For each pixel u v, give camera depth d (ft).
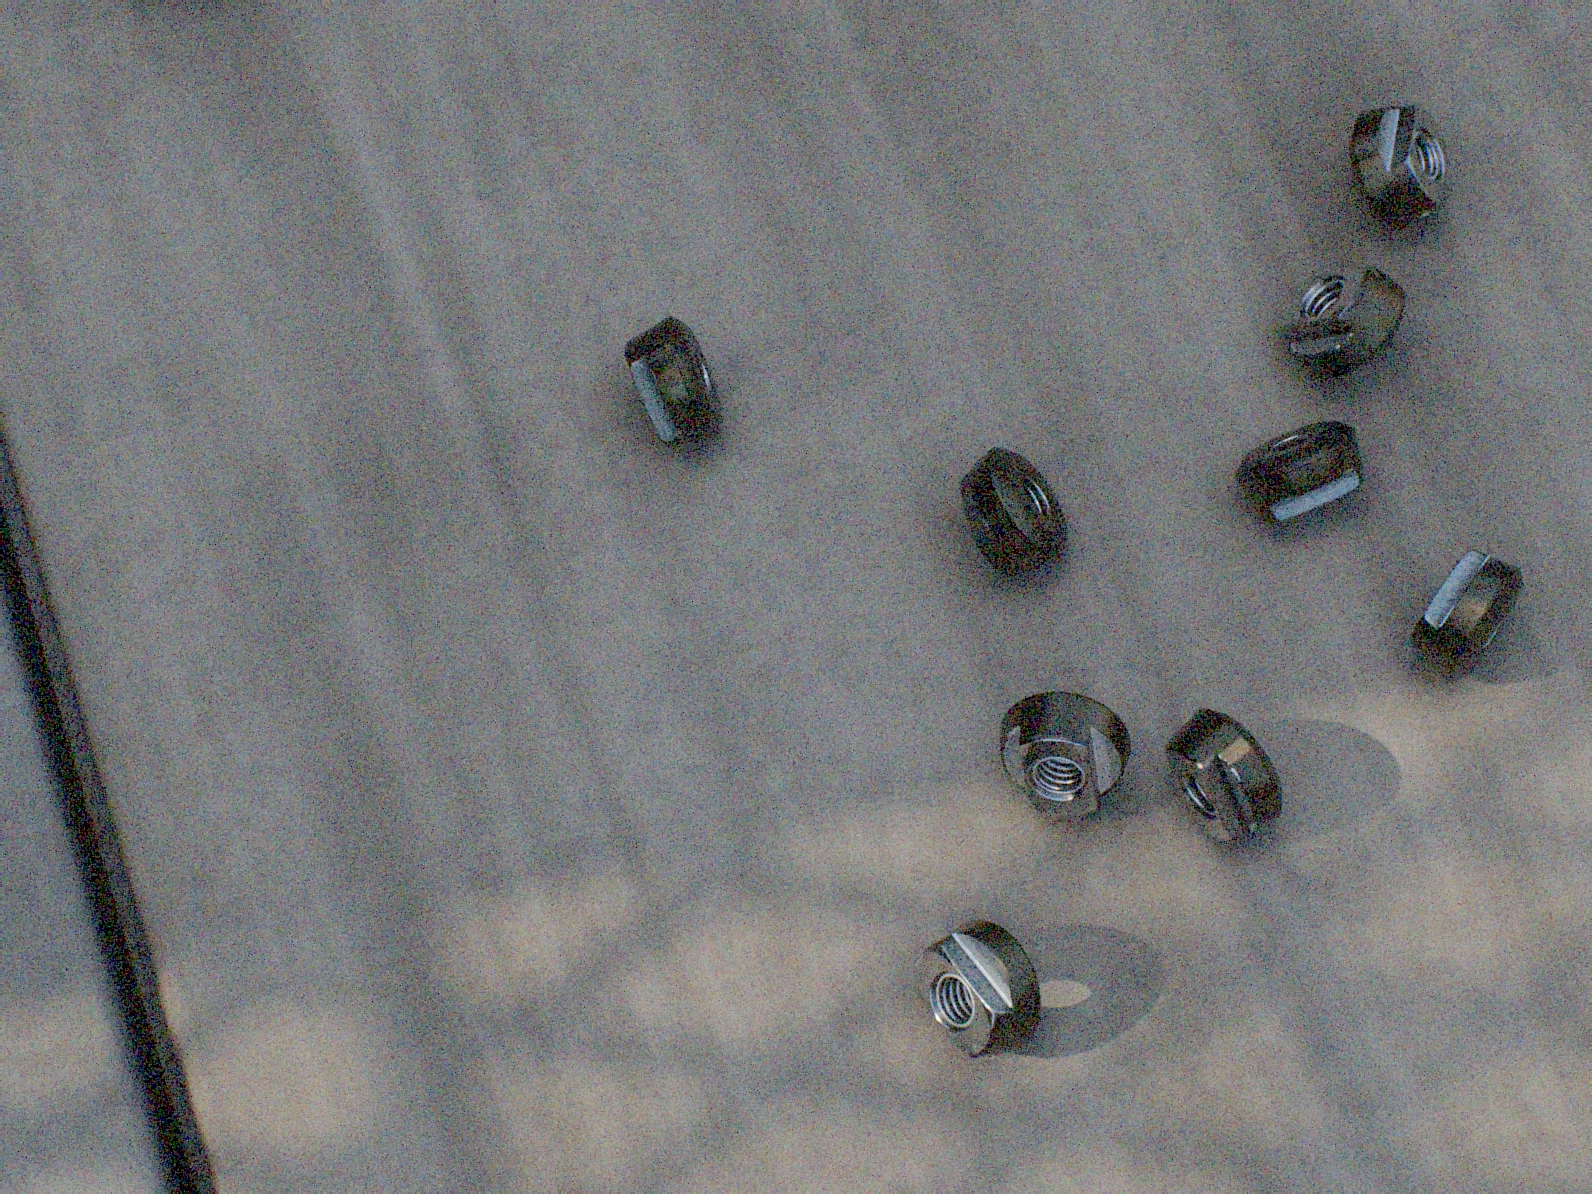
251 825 1.315
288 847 1.312
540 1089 1.275
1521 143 1.415
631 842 1.310
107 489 1.370
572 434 1.374
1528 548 1.348
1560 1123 1.262
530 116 1.429
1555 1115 1.263
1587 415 1.369
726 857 1.307
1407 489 1.358
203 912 1.303
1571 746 1.317
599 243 1.406
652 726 1.327
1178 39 1.437
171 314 1.398
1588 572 1.343
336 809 1.317
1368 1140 1.261
